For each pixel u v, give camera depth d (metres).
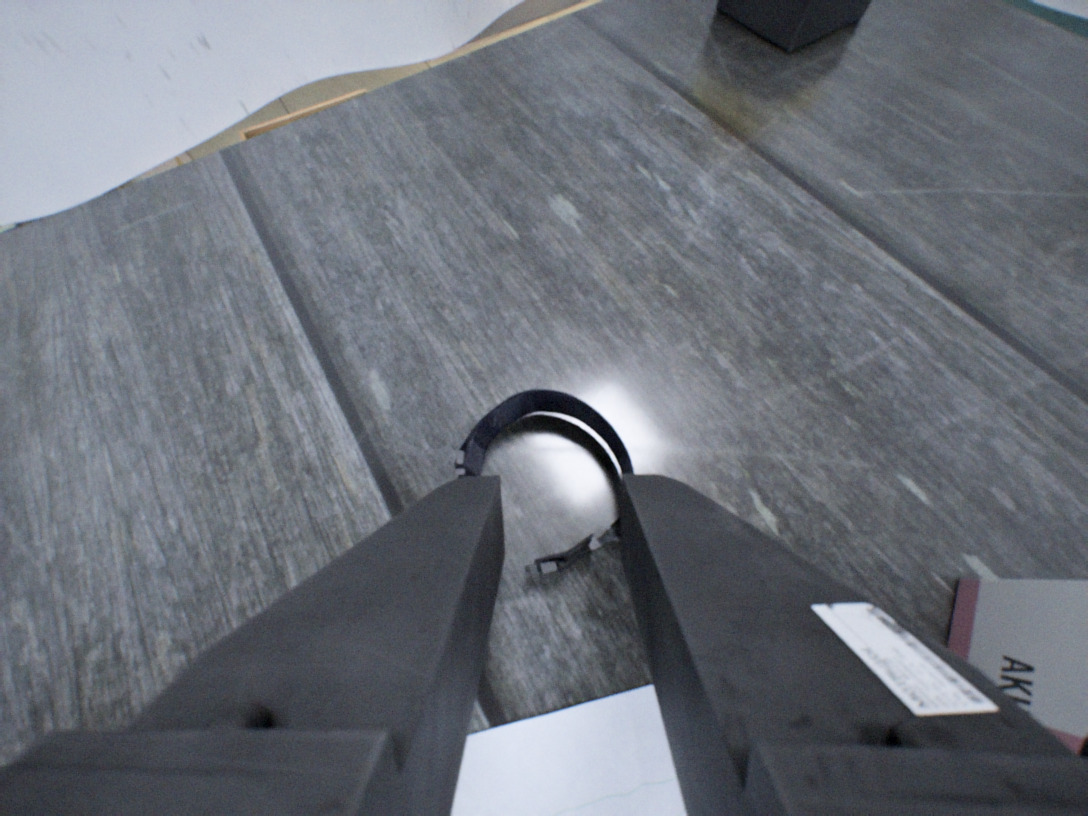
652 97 0.236
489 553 0.089
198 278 0.194
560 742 0.118
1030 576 0.131
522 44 0.263
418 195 0.211
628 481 0.100
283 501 0.150
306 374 0.171
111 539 0.147
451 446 0.156
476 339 0.175
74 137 0.201
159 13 0.195
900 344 0.166
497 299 0.183
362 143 0.230
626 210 0.202
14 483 0.157
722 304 0.177
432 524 0.084
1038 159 0.205
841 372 0.162
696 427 0.156
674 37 0.260
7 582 0.142
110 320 0.186
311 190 0.216
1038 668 0.100
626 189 0.208
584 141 0.223
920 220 0.192
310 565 0.141
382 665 0.051
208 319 0.185
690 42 0.257
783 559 0.069
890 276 0.180
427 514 0.088
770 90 0.235
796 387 0.161
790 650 0.051
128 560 0.144
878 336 0.168
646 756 0.116
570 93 0.241
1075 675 0.093
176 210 0.214
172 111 0.219
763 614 0.057
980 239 0.186
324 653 0.053
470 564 0.070
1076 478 0.143
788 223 0.194
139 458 0.159
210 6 0.206
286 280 0.192
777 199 0.201
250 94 0.239
